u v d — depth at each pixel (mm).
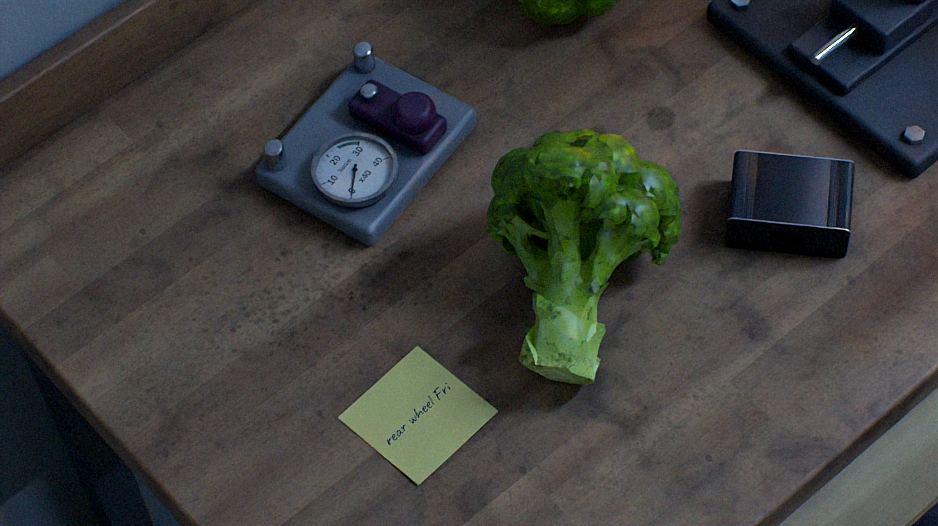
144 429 1438
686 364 1447
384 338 1470
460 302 1484
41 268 1517
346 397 1445
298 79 1605
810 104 1568
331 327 1477
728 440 1412
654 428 1420
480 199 1533
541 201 1402
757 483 1393
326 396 1446
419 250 1511
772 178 1485
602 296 1481
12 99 1525
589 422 1425
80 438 1814
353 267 1505
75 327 1487
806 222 1462
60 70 1541
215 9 1622
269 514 1397
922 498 2153
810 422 1417
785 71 1567
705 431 1417
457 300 1485
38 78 1530
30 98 1538
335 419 1435
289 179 1524
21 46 1527
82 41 1545
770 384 1435
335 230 1524
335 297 1491
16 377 1801
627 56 1602
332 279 1500
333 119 1554
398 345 1466
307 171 1528
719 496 1389
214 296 1497
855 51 1551
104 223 1537
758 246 1492
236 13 1645
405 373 1452
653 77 1589
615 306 1476
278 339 1474
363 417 1435
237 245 1521
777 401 1427
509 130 1568
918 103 1536
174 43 1614
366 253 1511
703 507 1385
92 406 1451
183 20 1603
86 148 1577
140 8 1561
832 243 1474
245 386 1454
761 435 1413
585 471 1404
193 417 1442
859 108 1536
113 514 1942
